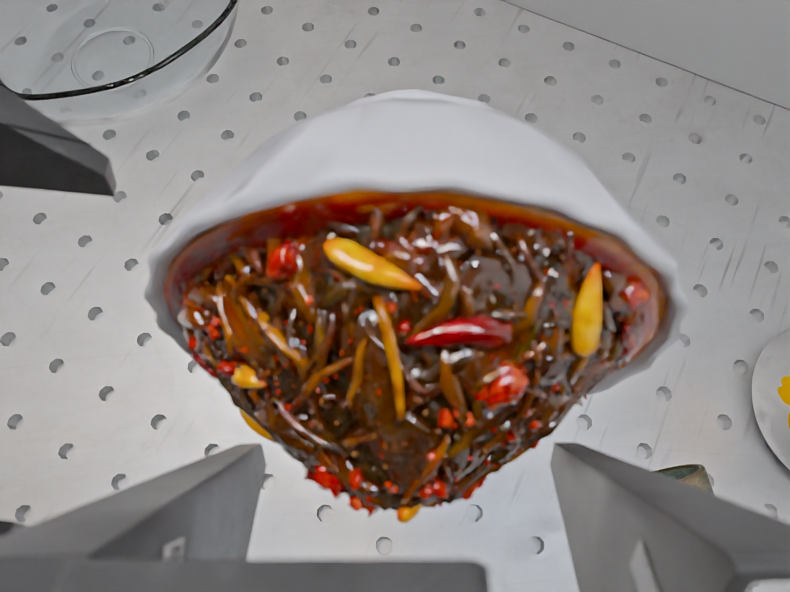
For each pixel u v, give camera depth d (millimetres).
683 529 92
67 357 499
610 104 602
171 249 140
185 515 114
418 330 125
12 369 495
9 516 453
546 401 148
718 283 532
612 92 607
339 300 130
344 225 129
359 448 147
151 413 483
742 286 531
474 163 120
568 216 121
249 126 586
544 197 117
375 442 140
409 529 454
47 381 491
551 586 441
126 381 492
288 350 137
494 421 141
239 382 151
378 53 622
